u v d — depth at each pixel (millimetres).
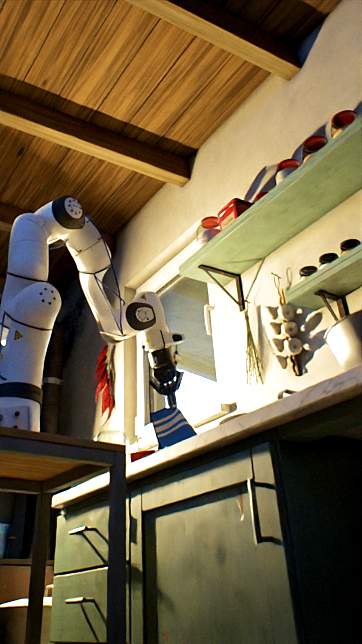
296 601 881
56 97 2567
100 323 1790
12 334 1368
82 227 1681
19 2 2171
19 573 2449
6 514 3594
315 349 1781
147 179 3051
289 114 2271
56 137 2583
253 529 1000
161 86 2523
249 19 2251
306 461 1032
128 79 2488
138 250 3134
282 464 1001
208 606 1041
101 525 1448
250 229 1981
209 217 2312
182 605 1103
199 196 2715
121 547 1101
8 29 2268
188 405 2380
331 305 1777
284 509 959
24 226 1561
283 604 890
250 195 2343
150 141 2809
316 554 938
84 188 3101
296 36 2323
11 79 2475
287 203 1862
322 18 2256
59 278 3900
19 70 2436
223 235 2034
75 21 2246
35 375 1338
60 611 1502
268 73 2477
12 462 1266
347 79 2026
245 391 2012
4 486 1376
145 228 3139
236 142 2564
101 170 2981
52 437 1137
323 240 1893
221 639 990
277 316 1934
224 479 1094
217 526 1083
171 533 1199
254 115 2498
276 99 2384
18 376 1314
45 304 1370
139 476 1368
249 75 2484
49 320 1384
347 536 989
